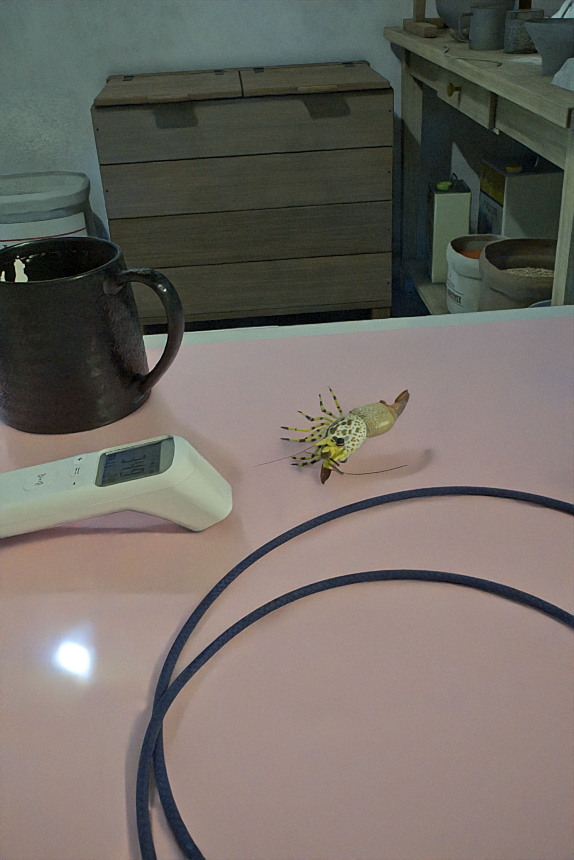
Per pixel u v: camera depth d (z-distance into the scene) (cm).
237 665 31.8
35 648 33.1
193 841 25.2
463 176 294.0
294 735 28.9
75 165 281.5
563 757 27.6
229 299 257.7
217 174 238.7
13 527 37.2
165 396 51.5
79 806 26.8
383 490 41.6
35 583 36.6
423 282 272.6
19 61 264.2
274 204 244.3
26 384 46.4
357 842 25.3
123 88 240.6
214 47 266.9
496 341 56.2
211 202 242.5
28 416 47.5
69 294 44.5
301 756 28.1
